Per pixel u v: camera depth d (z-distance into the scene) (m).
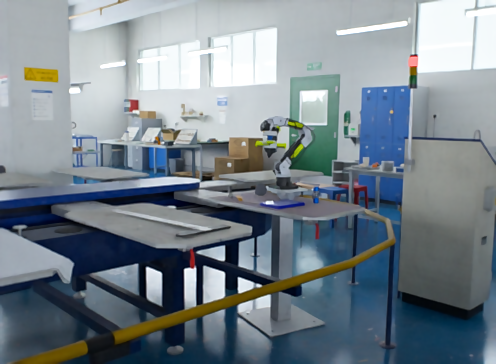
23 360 1.365
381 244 2.716
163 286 3.301
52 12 5.092
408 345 2.953
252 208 2.534
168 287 2.772
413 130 7.698
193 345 2.918
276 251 3.225
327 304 3.600
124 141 9.843
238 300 1.887
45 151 5.173
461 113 7.578
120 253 2.429
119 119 14.308
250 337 3.036
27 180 3.510
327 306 3.561
